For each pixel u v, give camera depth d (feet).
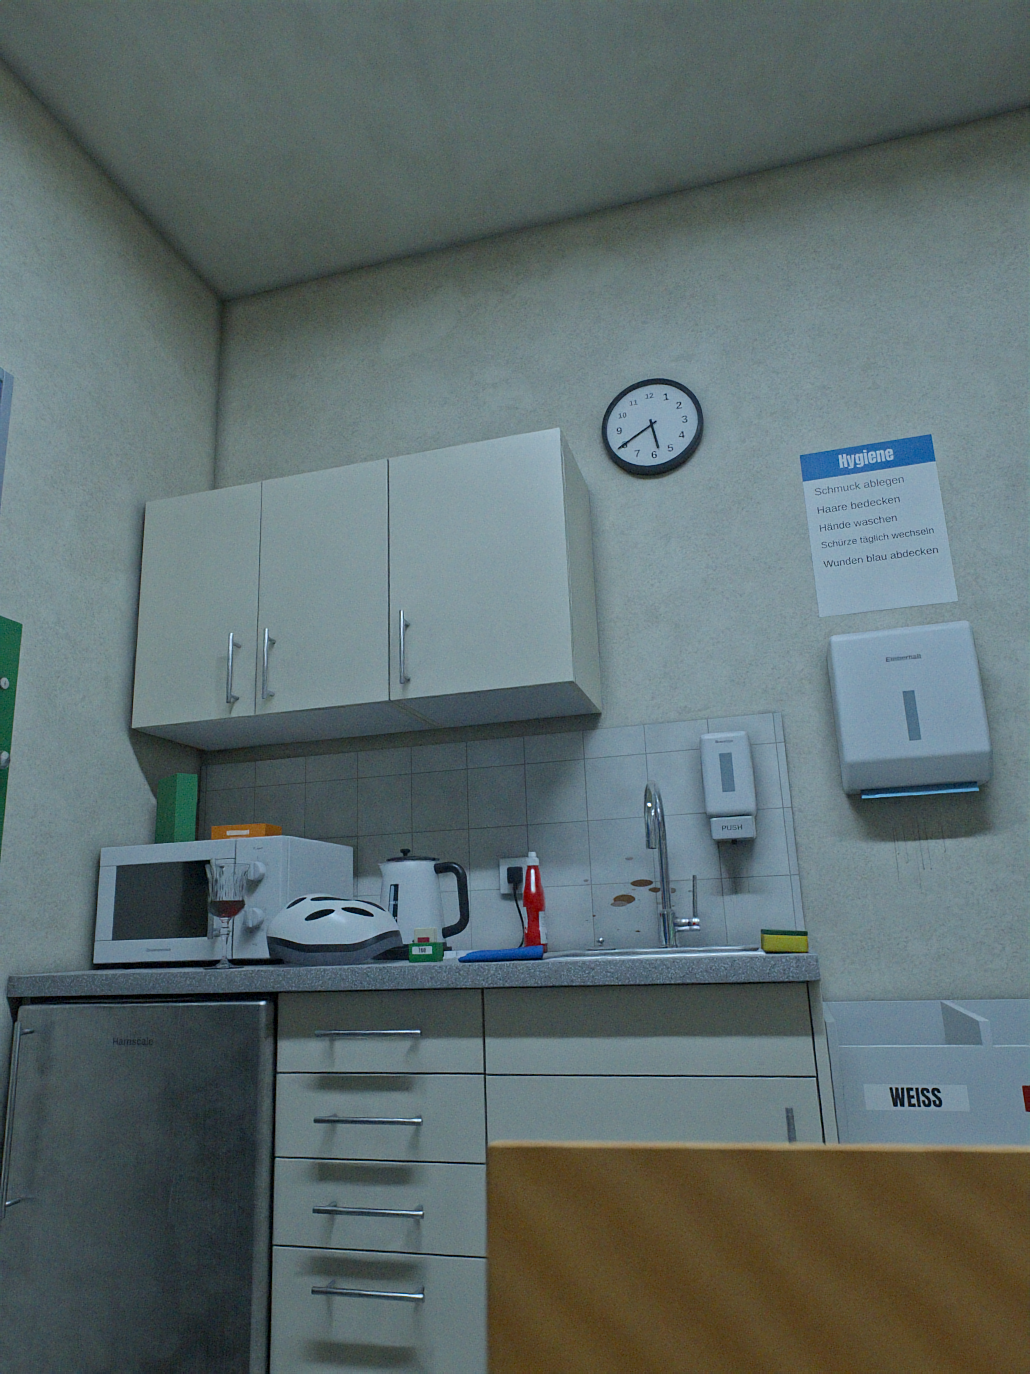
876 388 7.450
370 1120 5.202
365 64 7.036
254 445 9.058
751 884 6.850
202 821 8.257
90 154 7.747
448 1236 5.084
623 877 7.121
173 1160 5.485
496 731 7.699
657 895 7.020
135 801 7.486
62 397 7.141
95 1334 5.380
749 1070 4.851
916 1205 1.495
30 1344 5.477
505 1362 1.539
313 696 7.006
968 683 6.369
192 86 7.165
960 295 7.429
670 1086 4.940
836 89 7.395
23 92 7.067
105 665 7.305
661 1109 4.927
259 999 5.612
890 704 6.480
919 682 6.459
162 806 7.341
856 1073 5.176
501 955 5.378
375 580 7.081
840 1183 1.528
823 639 7.124
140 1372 5.257
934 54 7.125
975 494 7.050
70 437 7.183
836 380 7.558
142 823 7.542
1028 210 7.429
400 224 8.635
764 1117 4.782
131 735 7.521
